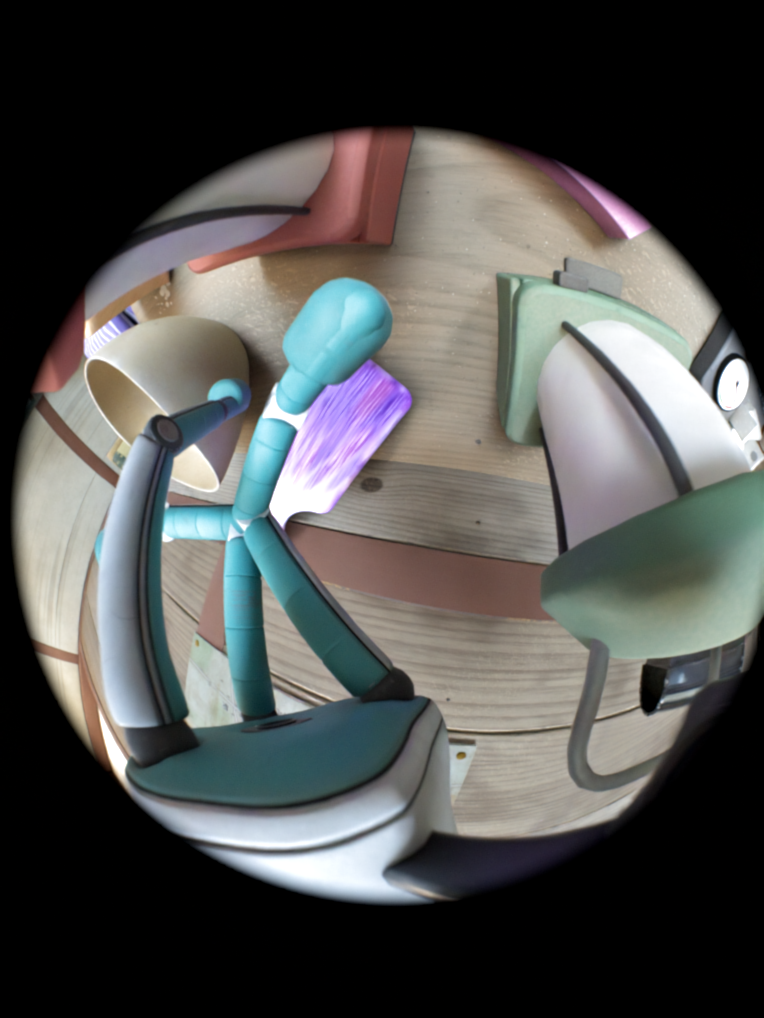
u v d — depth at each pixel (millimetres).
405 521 240
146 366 50
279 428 58
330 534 239
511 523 225
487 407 168
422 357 142
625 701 101
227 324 117
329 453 163
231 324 118
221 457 130
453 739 132
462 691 155
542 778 85
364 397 145
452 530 229
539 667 153
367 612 199
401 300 104
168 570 242
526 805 67
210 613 204
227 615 57
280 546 64
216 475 132
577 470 51
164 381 63
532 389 85
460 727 138
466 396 165
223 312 104
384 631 190
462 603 191
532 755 106
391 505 251
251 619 60
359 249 71
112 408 77
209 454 113
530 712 132
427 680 164
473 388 156
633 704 93
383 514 247
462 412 181
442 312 106
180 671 166
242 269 72
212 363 94
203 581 229
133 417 111
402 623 192
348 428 155
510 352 85
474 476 258
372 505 254
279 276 85
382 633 189
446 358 138
